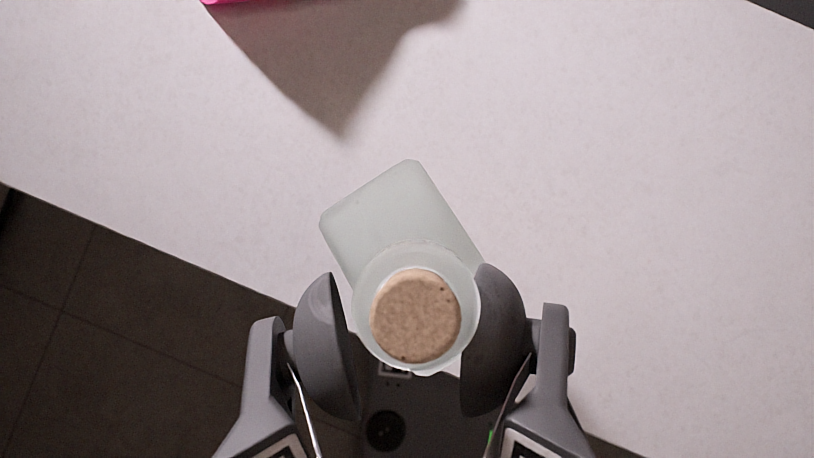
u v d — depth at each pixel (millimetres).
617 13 268
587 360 278
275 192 274
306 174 273
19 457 1002
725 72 270
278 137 272
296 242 275
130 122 272
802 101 271
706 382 279
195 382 994
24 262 981
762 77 270
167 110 271
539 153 272
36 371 993
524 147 272
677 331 277
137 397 995
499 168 273
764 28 269
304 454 96
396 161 273
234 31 269
